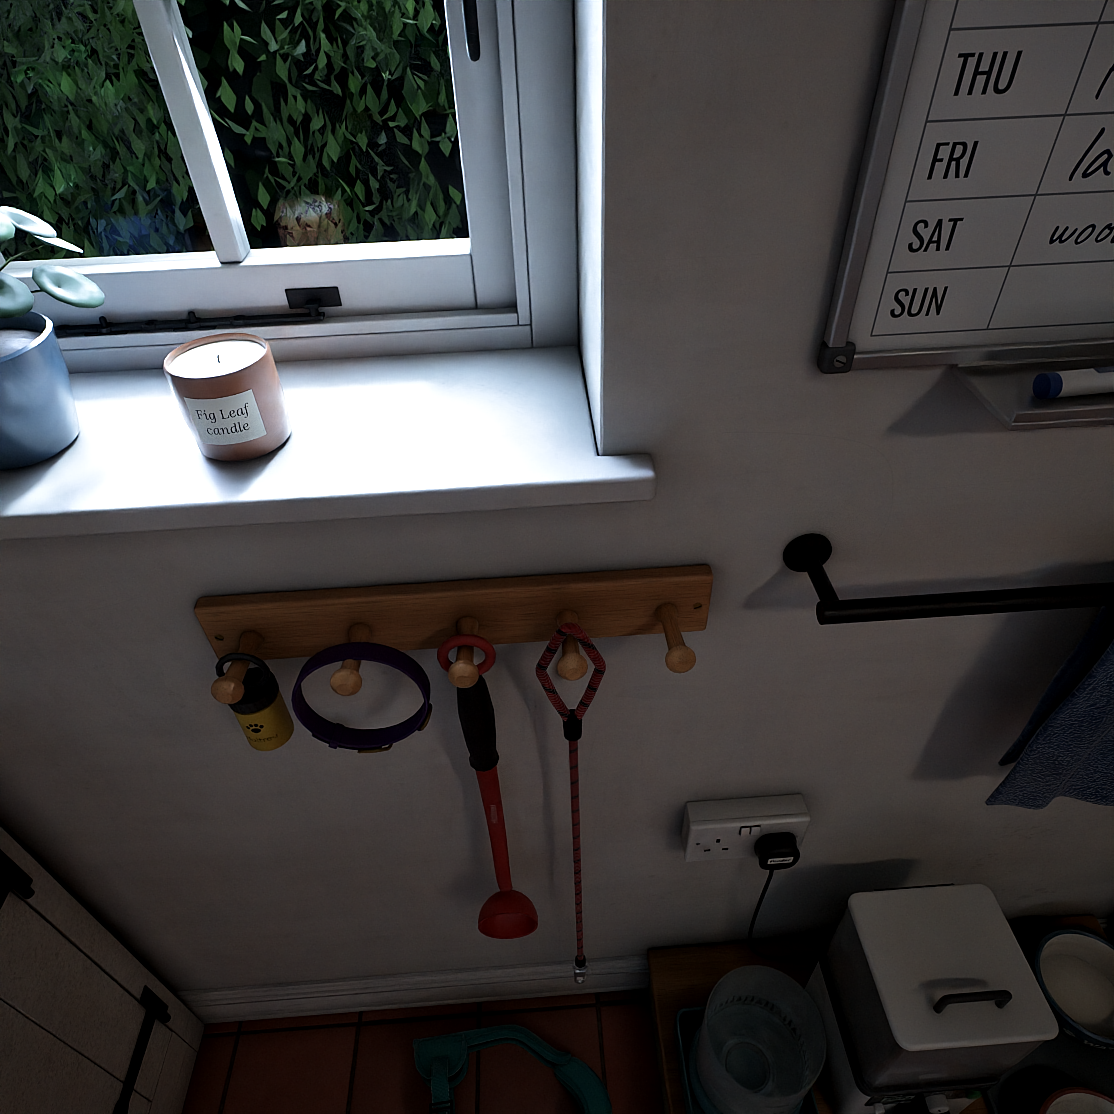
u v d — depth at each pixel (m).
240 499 0.542
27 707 0.725
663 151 0.437
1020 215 0.464
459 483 0.549
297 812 0.878
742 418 0.561
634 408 0.549
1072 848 1.067
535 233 0.646
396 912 1.066
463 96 0.591
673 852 1.000
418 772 0.840
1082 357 0.536
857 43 0.408
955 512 0.635
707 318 0.507
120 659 0.690
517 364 0.687
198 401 0.537
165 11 0.550
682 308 0.501
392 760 0.821
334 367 0.693
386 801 0.875
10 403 0.540
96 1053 0.961
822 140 0.439
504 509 0.603
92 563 0.613
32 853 0.901
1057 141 0.437
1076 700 0.667
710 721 0.811
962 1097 0.956
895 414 0.567
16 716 0.733
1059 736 0.701
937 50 0.403
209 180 0.624
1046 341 0.521
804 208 0.463
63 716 0.738
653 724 0.808
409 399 0.644
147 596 0.641
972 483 0.616
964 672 0.782
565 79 0.572
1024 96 0.420
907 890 0.931
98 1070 0.963
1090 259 0.485
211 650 0.689
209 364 0.556
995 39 0.401
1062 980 1.136
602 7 0.392
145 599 0.643
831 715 0.817
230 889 0.991
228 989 1.204
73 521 0.542
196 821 0.877
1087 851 1.076
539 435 0.595
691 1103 0.997
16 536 0.547
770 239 0.475
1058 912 1.216
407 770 0.836
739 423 0.563
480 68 0.579
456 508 0.556
